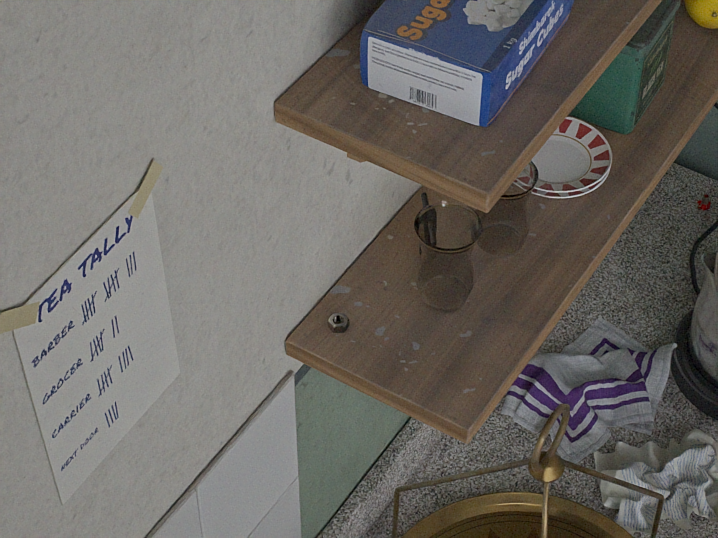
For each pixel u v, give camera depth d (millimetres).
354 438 1657
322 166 1327
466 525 1762
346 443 1642
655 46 1546
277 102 1202
